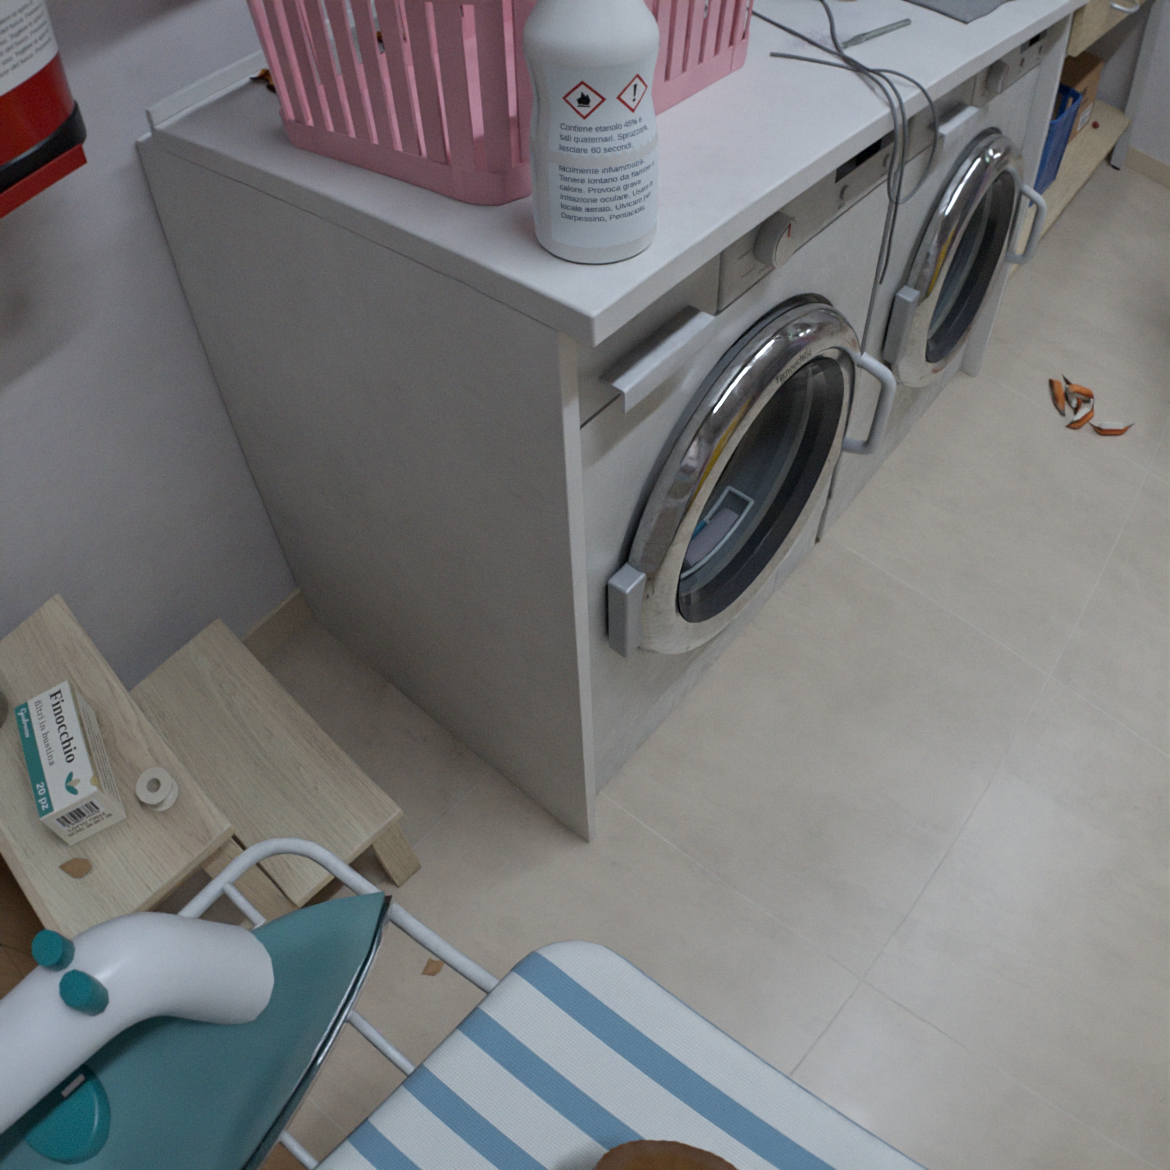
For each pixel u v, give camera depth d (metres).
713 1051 0.328
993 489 1.673
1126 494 1.663
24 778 0.872
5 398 0.891
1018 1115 1.035
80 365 0.955
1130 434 1.760
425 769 1.384
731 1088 0.318
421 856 1.304
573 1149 0.306
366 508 1.047
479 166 0.684
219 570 1.324
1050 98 1.321
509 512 0.819
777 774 1.363
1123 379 1.862
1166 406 1.814
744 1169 0.299
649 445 0.878
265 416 1.086
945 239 1.182
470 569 0.957
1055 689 1.421
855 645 1.487
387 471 0.941
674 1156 0.271
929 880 1.252
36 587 1.055
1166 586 1.532
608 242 0.589
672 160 0.689
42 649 0.968
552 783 1.238
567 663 0.945
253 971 0.291
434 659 1.231
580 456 0.719
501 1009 0.340
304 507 1.201
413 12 0.535
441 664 1.225
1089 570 1.558
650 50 0.495
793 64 0.811
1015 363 1.884
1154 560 1.567
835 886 1.257
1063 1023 1.105
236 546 1.329
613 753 1.291
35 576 1.046
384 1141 0.308
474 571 0.953
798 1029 1.140
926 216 1.210
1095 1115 1.016
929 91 0.805
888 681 1.446
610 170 0.545
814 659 1.475
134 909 0.795
